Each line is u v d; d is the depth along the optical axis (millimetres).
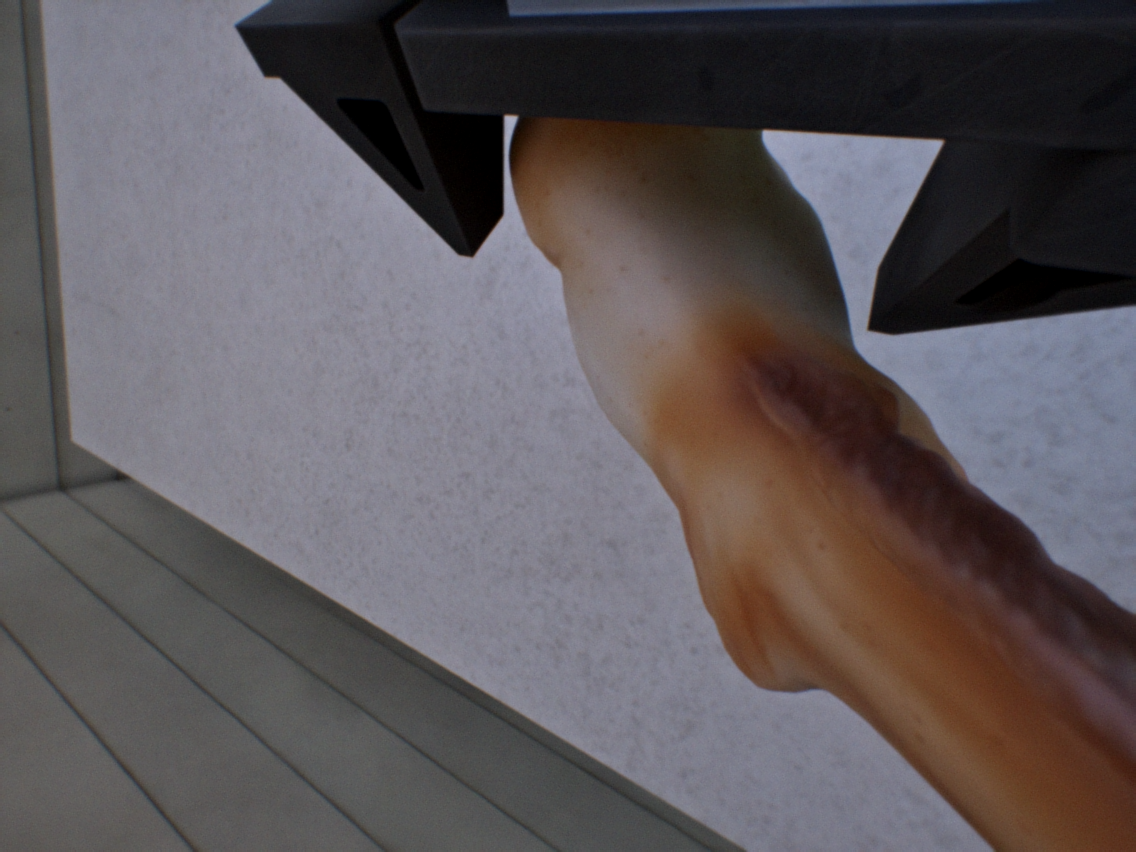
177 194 519
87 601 841
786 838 293
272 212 448
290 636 839
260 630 843
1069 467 212
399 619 436
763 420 59
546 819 606
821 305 73
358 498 442
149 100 522
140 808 544
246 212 466
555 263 91
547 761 682
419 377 387
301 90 86
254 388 497
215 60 459
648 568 314
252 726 665
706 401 66
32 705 642
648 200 74
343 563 464
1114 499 207
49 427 1147
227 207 480
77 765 578
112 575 919
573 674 353
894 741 52
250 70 437
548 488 342
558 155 80
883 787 264
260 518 523
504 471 359
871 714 54
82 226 636
